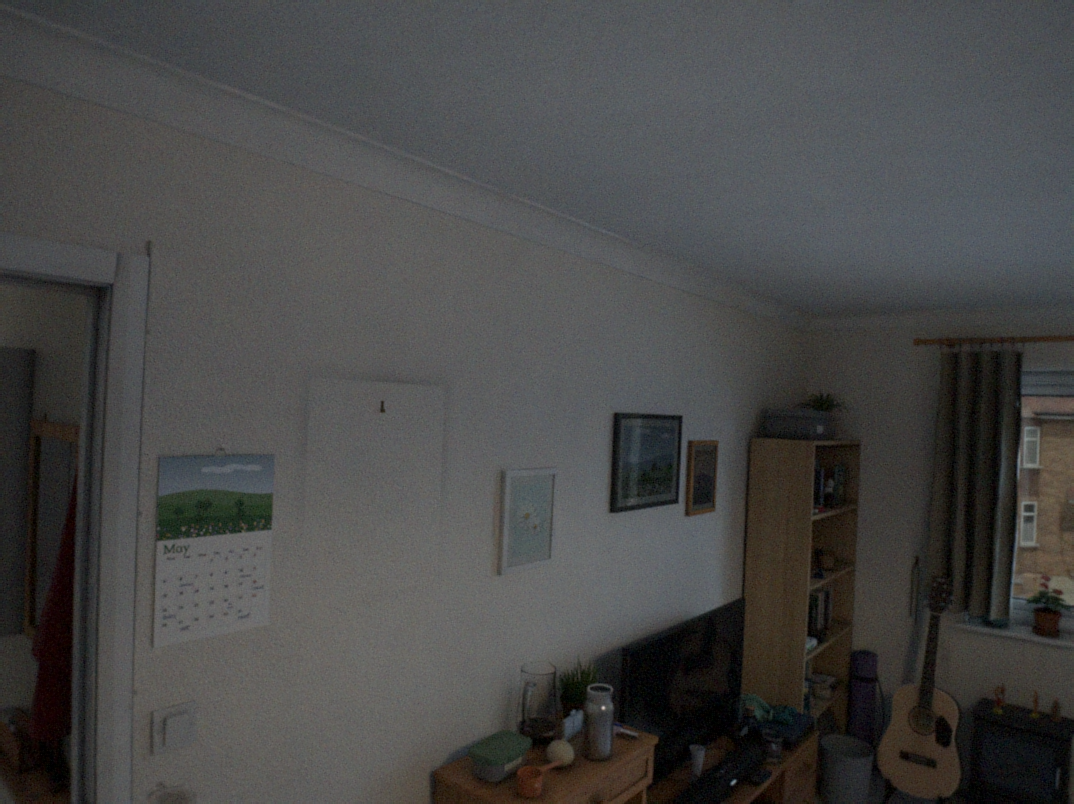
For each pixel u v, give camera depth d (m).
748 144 1.496
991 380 3.308
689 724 2.559
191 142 1.333
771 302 3.433
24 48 1.099
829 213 1.962
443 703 1.876
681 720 2.510
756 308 3.380
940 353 3.533
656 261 2.609
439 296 1.836
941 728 3.098
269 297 1.470
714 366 3.062
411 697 1.790
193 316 1.348
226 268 1.396
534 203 1.993
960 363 3.380
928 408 3.559
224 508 1.400
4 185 1.100
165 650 1.316
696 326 2.927
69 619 1.429
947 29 1.008
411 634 1.787
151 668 1.296
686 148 1.537
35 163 1.133
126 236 1.249
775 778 2.713
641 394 2.607
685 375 2.863
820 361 3.920
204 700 1.375
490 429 1.994
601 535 2.429
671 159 1.609
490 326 1.985
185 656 1.346
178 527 1.329
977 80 1.154
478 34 1.097
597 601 2.420
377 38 1.118
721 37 1.073
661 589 2.755
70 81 1.163
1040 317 3.252
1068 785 3.032
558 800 1.707
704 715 2.651
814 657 3.805
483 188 1.864
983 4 0.939
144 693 1.286
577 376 2.302
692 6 0.994
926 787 3.062
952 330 3.501
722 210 1.987
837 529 3.758
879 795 3.339
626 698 2.222
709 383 3.029
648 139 1.497
